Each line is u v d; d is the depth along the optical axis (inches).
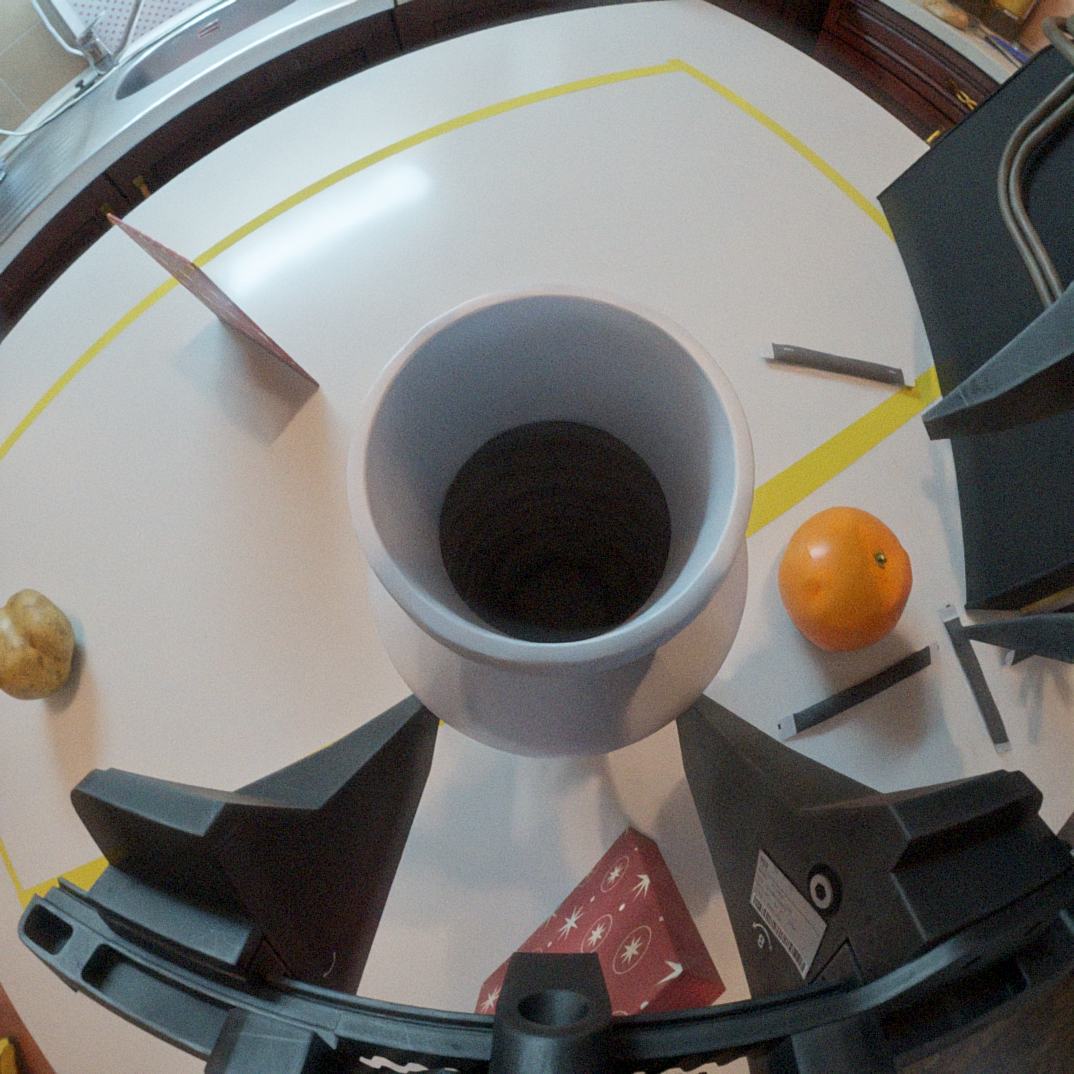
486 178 12.06
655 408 2.19
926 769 8.35
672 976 3.86
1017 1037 22.97
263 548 10.16
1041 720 8.18
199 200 13.11
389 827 3.48
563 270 11.17
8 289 13.86
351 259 11.67
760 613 9.34
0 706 9.70
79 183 12.31
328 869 2.60
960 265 8.57
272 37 12.27
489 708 3.04
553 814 8.79
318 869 2.49
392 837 3.52
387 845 3.42
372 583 3.49
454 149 12.47
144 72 16.28
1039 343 1.99
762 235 11.23
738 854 3.09
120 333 12.00
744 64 13.46
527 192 11.84
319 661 9.61
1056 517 6.42
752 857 2.89
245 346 11.33
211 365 11.30
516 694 2.88
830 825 2.11
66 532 10.67
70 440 11.32
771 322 10.64
